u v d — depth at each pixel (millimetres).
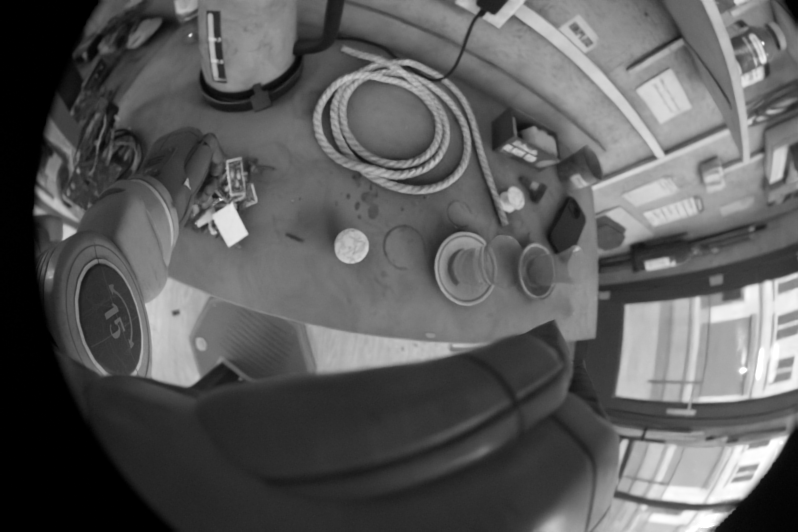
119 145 127
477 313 361
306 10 303
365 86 363
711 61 148
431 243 354
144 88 160
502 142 430
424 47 396
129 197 51
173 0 135
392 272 318
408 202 352
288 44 237
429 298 333
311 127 308
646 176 654
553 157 449
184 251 194
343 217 305
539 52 382
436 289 340
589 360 1560
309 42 258
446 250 351
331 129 321
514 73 445
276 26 191
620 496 712
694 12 98
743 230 700
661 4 187
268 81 254
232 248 229
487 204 418
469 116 439
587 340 1647
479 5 266
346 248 274
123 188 51
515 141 418
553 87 455
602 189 795
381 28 357
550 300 440
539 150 434
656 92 364
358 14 326
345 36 368
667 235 1060
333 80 338
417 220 352
